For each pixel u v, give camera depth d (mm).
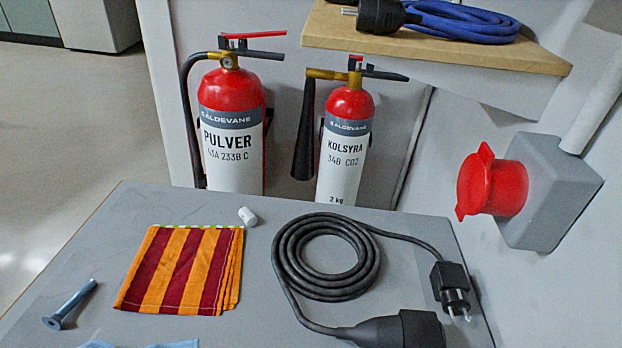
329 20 418
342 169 817
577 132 314
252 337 414
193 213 575
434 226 605
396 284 496
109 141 2308
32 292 434
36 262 1496
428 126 814
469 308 450
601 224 302
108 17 3365
